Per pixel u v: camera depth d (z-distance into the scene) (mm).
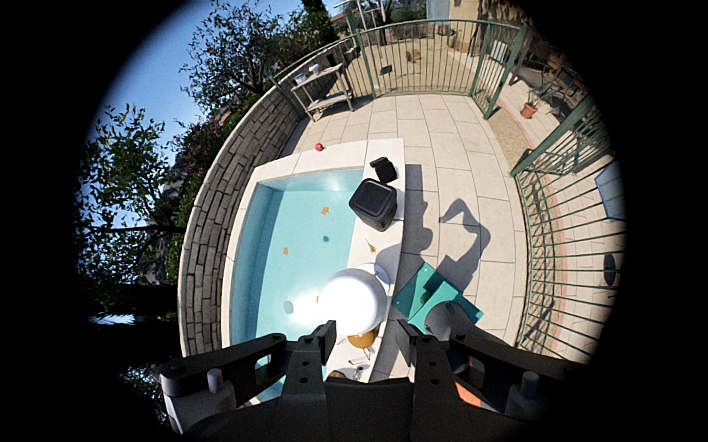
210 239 1181
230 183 1378
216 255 1260
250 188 1214
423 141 1189
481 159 896
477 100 951
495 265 668
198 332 818
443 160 1055
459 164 983
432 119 1220
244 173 1553
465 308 433
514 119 746
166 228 1768
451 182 981
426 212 1011
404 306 861
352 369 436
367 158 740
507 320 485
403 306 864
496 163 820
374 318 213
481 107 924
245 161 1525
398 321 80
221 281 1292
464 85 1170
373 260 575
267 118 1655
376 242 592
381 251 573
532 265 463
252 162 1684
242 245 1107
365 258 590
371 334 326
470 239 812
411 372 647
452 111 1143
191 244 948
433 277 847
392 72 1932
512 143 752
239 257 1072
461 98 1136
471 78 1148
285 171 1013
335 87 2500
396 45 2990
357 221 654
